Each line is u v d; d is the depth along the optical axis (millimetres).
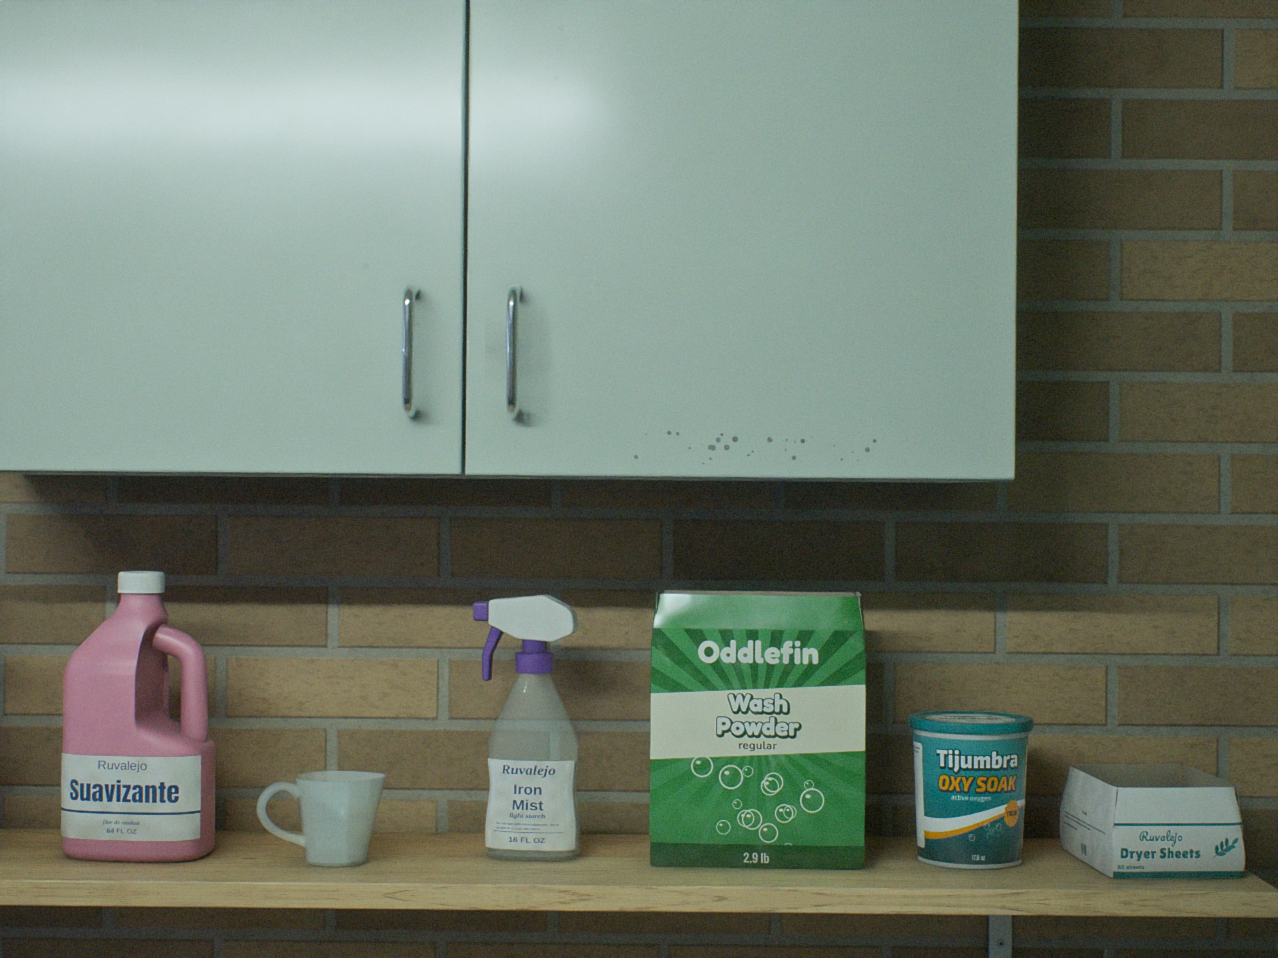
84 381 1690
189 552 1990
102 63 1691
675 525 1988
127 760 1806
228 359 1690
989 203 1687
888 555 1987
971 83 1688
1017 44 1688
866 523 1987
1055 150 1988
